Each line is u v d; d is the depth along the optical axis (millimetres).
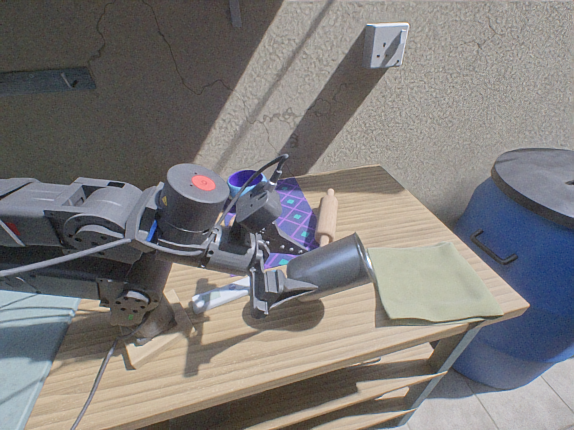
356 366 632
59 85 531
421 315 411
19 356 394
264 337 407
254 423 591
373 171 797
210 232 298
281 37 579
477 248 829
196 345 400
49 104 549
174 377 367
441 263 500
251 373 368
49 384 364
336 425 805
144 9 498
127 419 330
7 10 456
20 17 465
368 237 575
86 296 323
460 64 719
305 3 554
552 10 693
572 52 783
